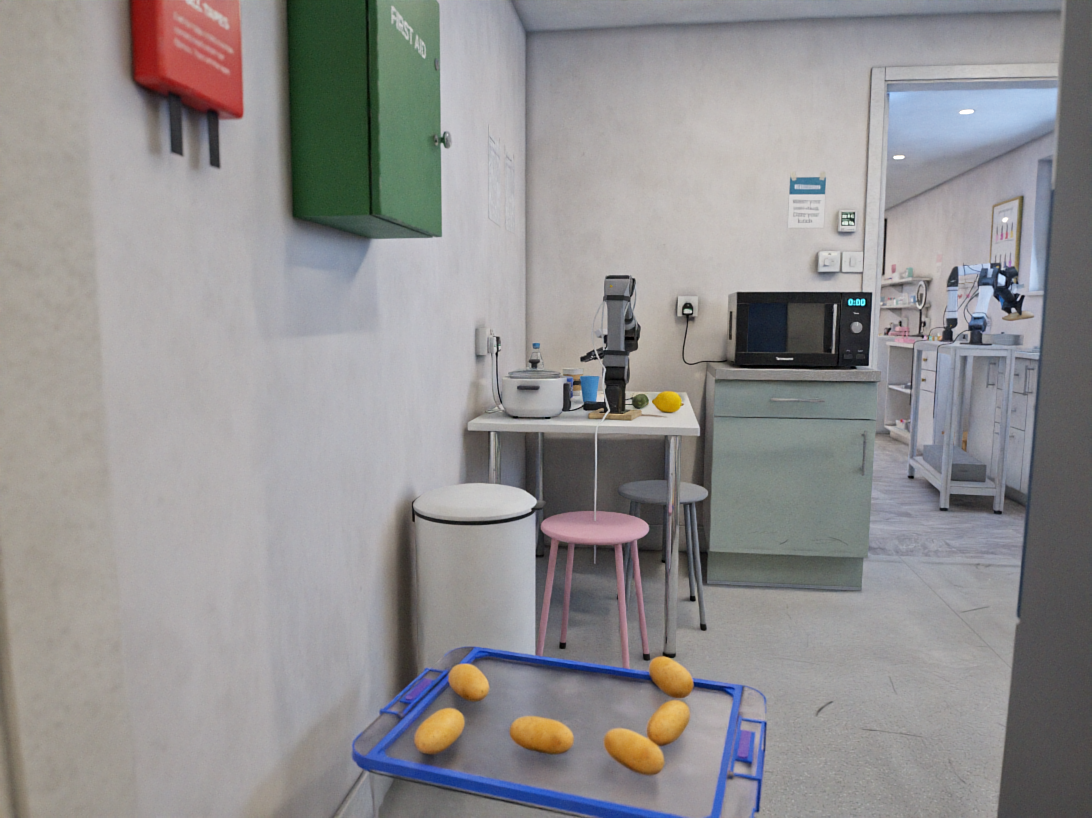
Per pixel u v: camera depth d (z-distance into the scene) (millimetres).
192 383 989
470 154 2420
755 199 3301
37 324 597
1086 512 864
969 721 2021
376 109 1208
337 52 1205
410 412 1882
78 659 647
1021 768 998
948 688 2206
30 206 587
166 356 935
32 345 593
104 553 677
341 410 1466
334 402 1434
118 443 852
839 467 2912
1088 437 864
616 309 2418
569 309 3474
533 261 3471
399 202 1313
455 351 2291
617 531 2192
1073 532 891
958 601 2893
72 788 640
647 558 3430
